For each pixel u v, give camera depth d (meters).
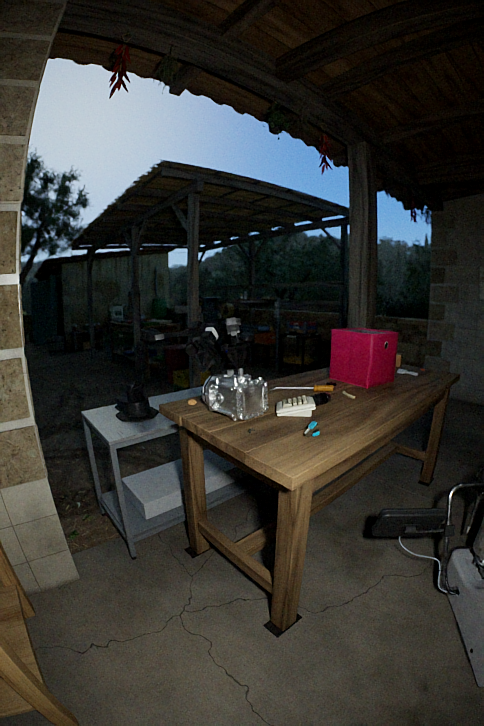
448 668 0.719
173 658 0.867
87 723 0.537
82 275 8.081
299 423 1.111
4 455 0.937
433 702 0.601
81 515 1.659
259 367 5.954
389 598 1.121
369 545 1.478
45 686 0.521
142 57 1.306
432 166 2.768
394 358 1.655
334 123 1.909
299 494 0.858
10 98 0.678
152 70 1.443
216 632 1.001
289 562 0.917
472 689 0.597
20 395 0.960
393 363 1.658
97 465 2.266
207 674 0.812
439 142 2.354
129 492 1.602
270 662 0.869
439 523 1.080
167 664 0.838
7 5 0.457
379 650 0.873
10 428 0.950
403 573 1.254
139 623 1.007
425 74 1.463
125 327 5.481
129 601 1.112
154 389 4.413
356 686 0.737
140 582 1.228
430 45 1.093
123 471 2.213
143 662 0.831
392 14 0.824
